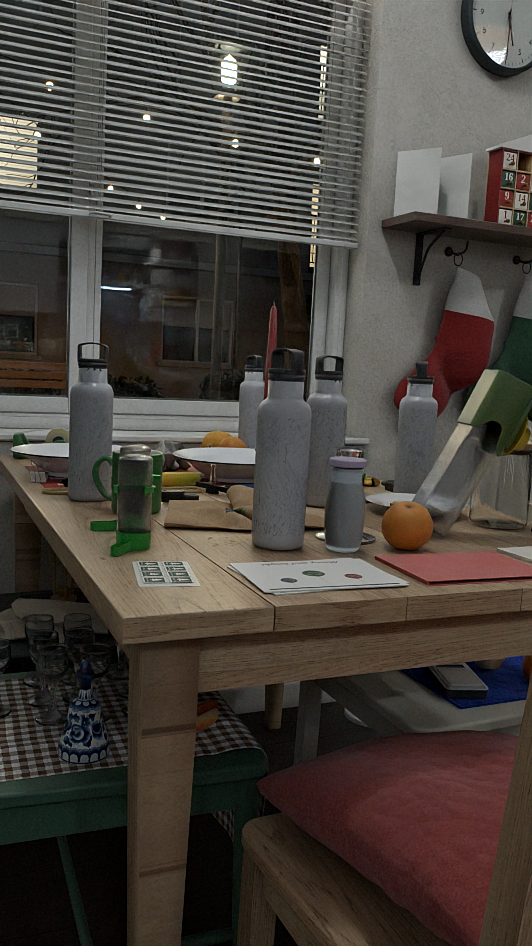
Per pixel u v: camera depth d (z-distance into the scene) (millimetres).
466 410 1259
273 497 1086
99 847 1681
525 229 2313
